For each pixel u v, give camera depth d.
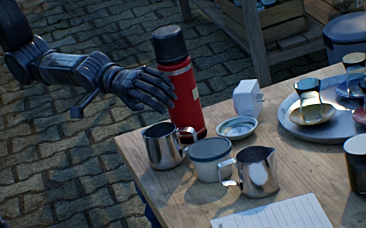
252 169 2.060
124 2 5.920
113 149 4.234
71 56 2.344
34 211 3.910
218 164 2.089
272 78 4.522
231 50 4.914
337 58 3.864
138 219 3.685
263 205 2.061
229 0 4.603
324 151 2.206
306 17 4.525
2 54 5.577
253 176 2.066
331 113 2.326
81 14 5.890
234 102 2.406
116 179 3.992
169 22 5.451
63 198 3.953
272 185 2.082
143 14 5.658
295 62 4.624
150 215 2.520
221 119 2.455
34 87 5.039
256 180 2.069
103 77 2.204
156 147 2.261
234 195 2.122
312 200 2.015
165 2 5.757
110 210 3.786
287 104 2.419
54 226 3.770
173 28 2.301
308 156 2.201
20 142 4.501
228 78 4.627
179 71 2.301
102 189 3.945
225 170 2.181
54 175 4.143
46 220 3.823
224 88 4.541
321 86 2.476
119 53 5.201
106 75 2.200
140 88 2.107
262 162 2.057
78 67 2.249
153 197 2.188
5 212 3.950
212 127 2.427
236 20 4.437
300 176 2.133
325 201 2.024
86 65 2.243
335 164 2.146
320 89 2.474
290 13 4.324
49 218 3.832
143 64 5.008
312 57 4.634
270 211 2.012
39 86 5.036
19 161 4.328
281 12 4.309
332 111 2.331
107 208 3.804
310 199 2.020
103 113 4.579
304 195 2.038
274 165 2.086
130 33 5.429
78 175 4.097
